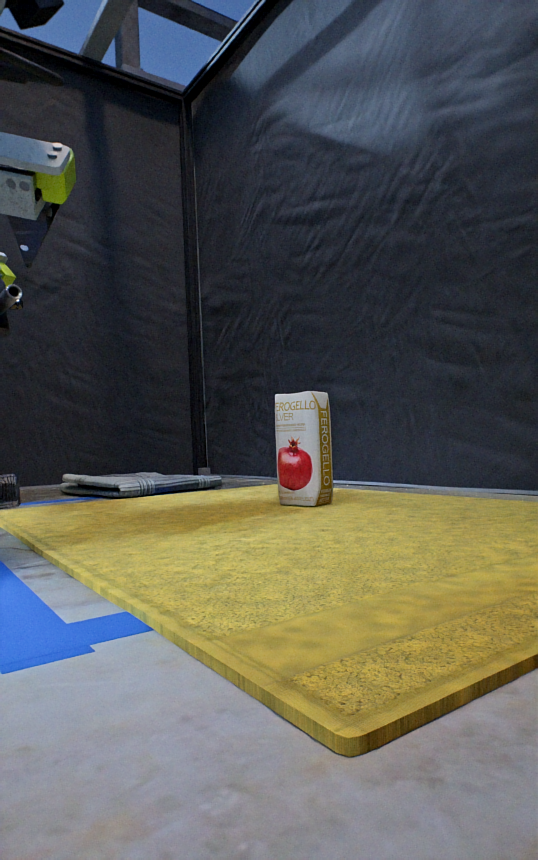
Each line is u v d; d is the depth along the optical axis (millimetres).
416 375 671
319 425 498
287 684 137
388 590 217
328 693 131
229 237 1026
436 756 110
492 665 142
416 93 653
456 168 610
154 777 107
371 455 749
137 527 416
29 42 941
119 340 1048
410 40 657
